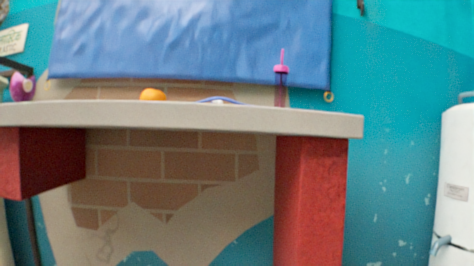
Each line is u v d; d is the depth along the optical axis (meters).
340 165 0.512
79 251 0.589
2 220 0.370
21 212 0.494
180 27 0.620
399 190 0.946
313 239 0.503
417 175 0.971
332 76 0.833
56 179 0.438
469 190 0.657
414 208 0.977
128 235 0.651
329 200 0.509
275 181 0.773
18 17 0.429
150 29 0.591
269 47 0.729
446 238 0.697
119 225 0.640
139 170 0.656
